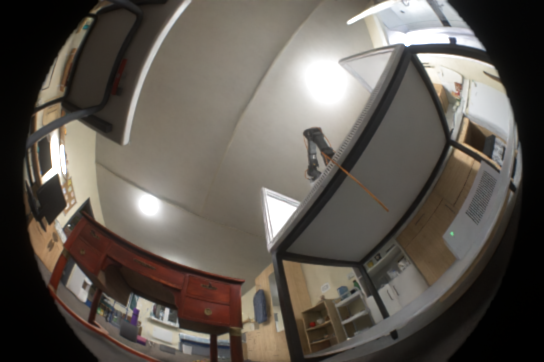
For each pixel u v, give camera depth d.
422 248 0.816
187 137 1.967
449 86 0.766
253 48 1.519
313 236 0.855
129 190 2.165
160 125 1.798
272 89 1.835
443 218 0.721
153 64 1.322
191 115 1.833
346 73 1.784
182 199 2.427
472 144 0.631
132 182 2.108
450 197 0.703
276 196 1.546
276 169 2.404
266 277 2.815
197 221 2.691
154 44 0.208
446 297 0.374
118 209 2.307
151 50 0.215
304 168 2.459
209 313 0.559
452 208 0.658
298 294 2.263
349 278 1.839
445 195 0.759
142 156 1.945
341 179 0.638
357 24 1.324
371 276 1.510
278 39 1.483
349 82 1.857
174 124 1.840
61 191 0.414
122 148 1.788
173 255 3.134
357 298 1.478
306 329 1.516
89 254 0.341
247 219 2.803
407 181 0.782
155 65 1.341
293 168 2.433
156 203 2.388
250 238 3.060
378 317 0.908
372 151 0.640
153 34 0.185
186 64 1.467
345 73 1.784
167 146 1.967
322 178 0.662
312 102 1.976
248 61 1.605
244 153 2.214
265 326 2.023
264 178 2.450
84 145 1.230
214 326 0.575
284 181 2.523
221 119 1.935
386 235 1.034
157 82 1.483
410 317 0.166
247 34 1.398
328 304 1.557
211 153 2.140
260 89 1.816
